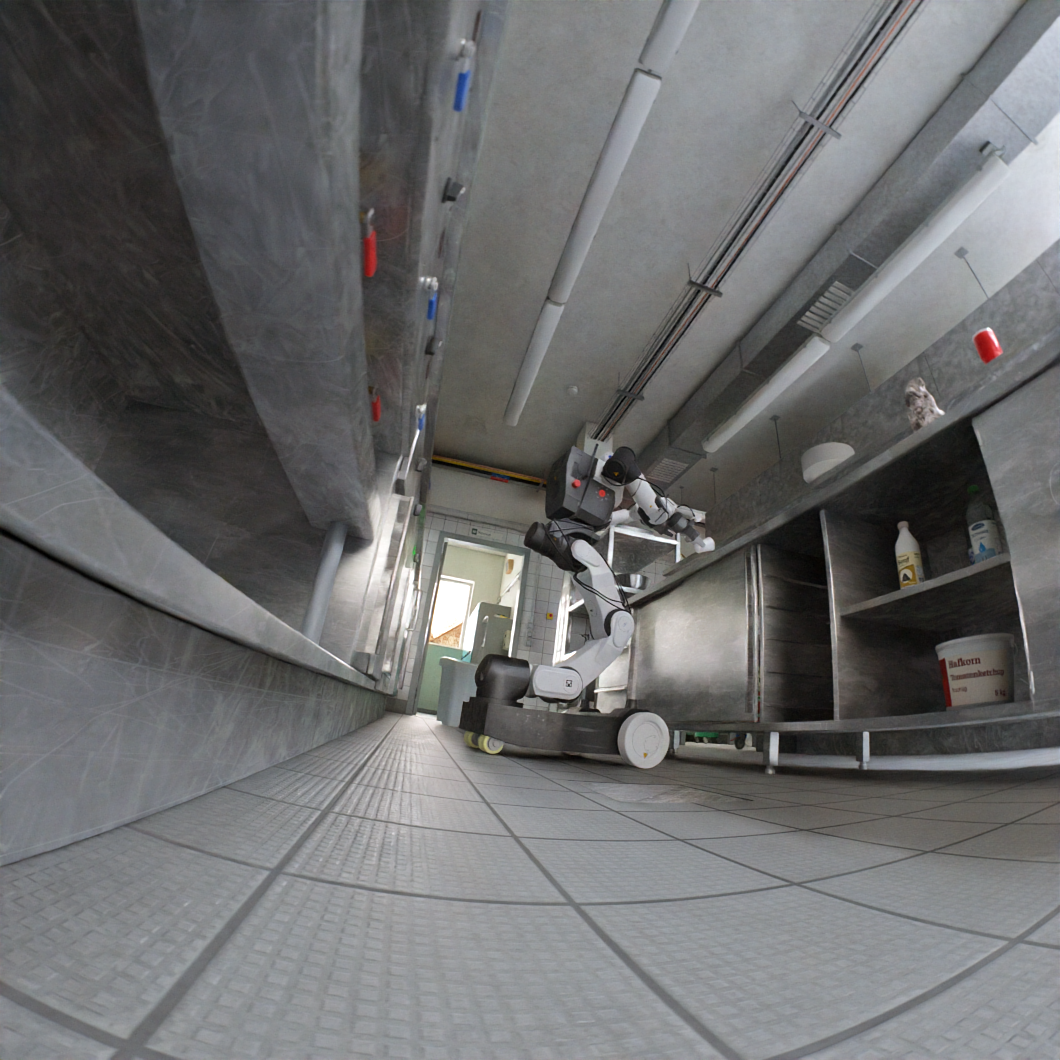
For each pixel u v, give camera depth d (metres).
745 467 5.372
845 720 1.179
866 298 2.445
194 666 0.325
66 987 0.071
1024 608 0.736
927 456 1.121
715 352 3.820
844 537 1.459
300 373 0.491
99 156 0.396
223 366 0.820
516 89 2.109
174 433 0.957
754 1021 0.131
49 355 0.648
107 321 0.696
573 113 2.213
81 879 0.138
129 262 0.572
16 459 0.097
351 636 0.914
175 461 0.936
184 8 0.153
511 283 3.447
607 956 0.201
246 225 0.313
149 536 0.183
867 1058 0.090
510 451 5.724
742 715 1.613
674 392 4.376
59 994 0.067
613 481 2.068
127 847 0.194
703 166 2.393
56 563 0.164
